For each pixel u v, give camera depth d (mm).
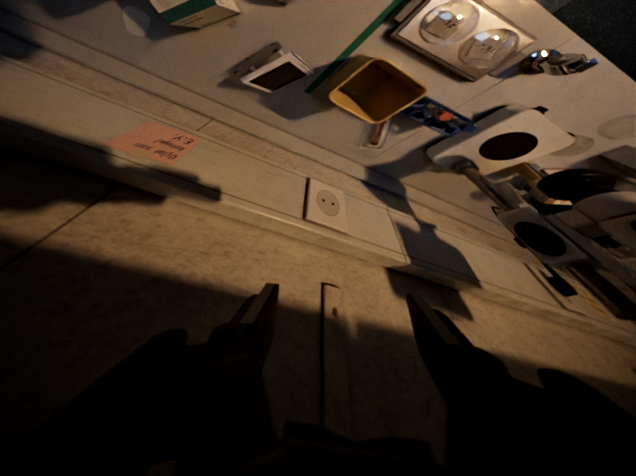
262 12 338
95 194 206
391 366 202
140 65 418
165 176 222
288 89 421
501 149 410
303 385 163
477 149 416
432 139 466
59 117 222
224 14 320
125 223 198
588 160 463
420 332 73
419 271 297
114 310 150
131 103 342
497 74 365
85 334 136
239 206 234
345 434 149
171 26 365
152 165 226
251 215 241
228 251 220
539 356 298
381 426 164
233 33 363
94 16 367
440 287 320
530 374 266
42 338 127
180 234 212
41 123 207
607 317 420
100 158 205
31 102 221
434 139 466
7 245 152
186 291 177
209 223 235
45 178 198
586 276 230
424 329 69
